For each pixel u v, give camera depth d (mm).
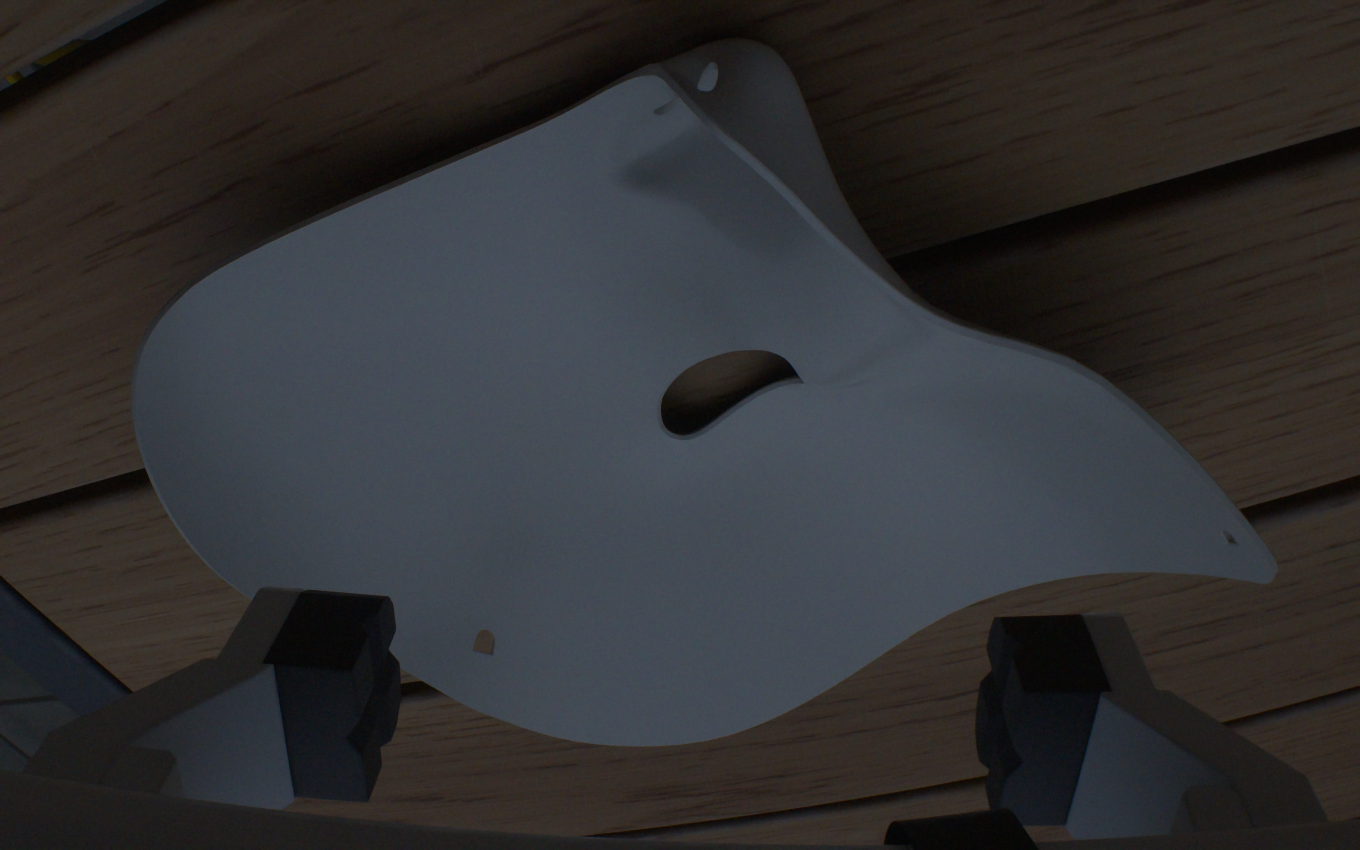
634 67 194
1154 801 108
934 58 184
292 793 134
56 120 216
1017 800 122
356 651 130
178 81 207
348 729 130
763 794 347
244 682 125
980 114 190
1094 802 117
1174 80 178
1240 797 96
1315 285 200
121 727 116
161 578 312
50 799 95
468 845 90
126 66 206
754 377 237
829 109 194
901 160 198
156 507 291
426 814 383
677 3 185
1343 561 249
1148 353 218
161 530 297
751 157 170
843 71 189
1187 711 110
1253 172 191
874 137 196
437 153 211
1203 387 221
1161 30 173
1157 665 284
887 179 201
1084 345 219
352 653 130
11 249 239
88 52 215
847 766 331
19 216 233
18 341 258
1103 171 193
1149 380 222
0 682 1943
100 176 224
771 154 173
